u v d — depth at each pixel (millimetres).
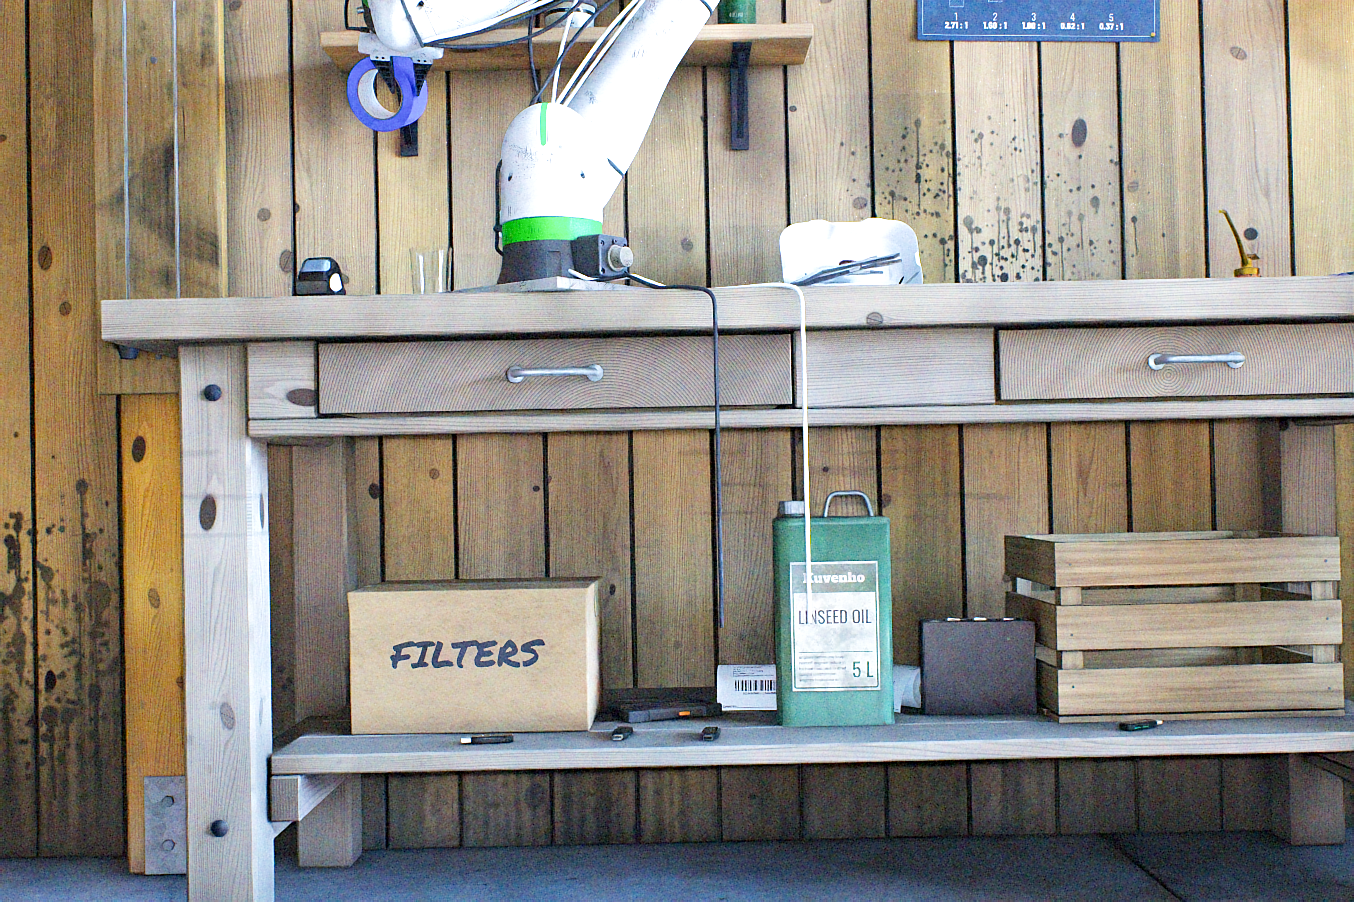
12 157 2672
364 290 2672
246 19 2678
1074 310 1926
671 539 2667
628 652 2663
